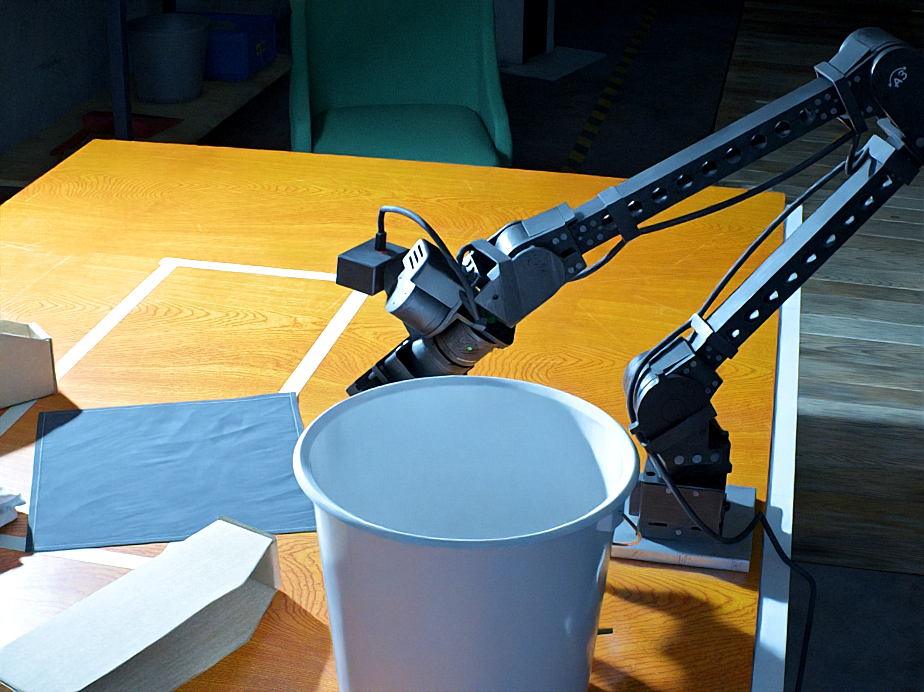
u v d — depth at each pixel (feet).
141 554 5.091
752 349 6.639
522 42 19.960
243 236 7.811
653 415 4.929
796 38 22.170
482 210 8.196
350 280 4.893
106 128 15.048
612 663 4.580
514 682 3.892
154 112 15.732
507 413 4.401
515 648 3.833
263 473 5.599
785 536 5.261
